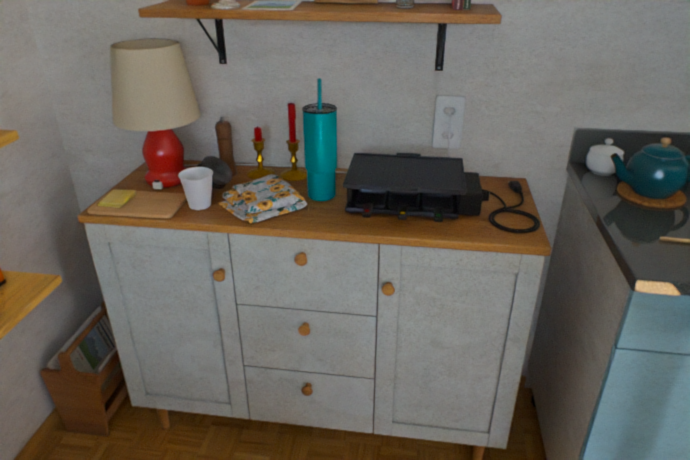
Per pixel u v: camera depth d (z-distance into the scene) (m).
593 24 1.447
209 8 1.379
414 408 1.626
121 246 1.497
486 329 1.452
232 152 1.652
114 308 1.599
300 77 1.628
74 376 1.748
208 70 1.659
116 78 1.429
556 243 1.730
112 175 1.886
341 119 1.672
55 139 1.816
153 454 1.809
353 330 1.509
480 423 1.617
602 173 1.511
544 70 1.520
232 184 1.623
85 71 1.718
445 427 1.643
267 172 1.674
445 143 1.650
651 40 1.445
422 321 1.470
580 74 1.511
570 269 1.558
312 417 1.696
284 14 1.337
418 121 1.640
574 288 1.507
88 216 1.446
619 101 1.530
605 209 1.340
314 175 1.482
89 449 1.826
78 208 1.965
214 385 1.703
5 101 1.588
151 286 1.549
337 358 1.566
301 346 1.564
